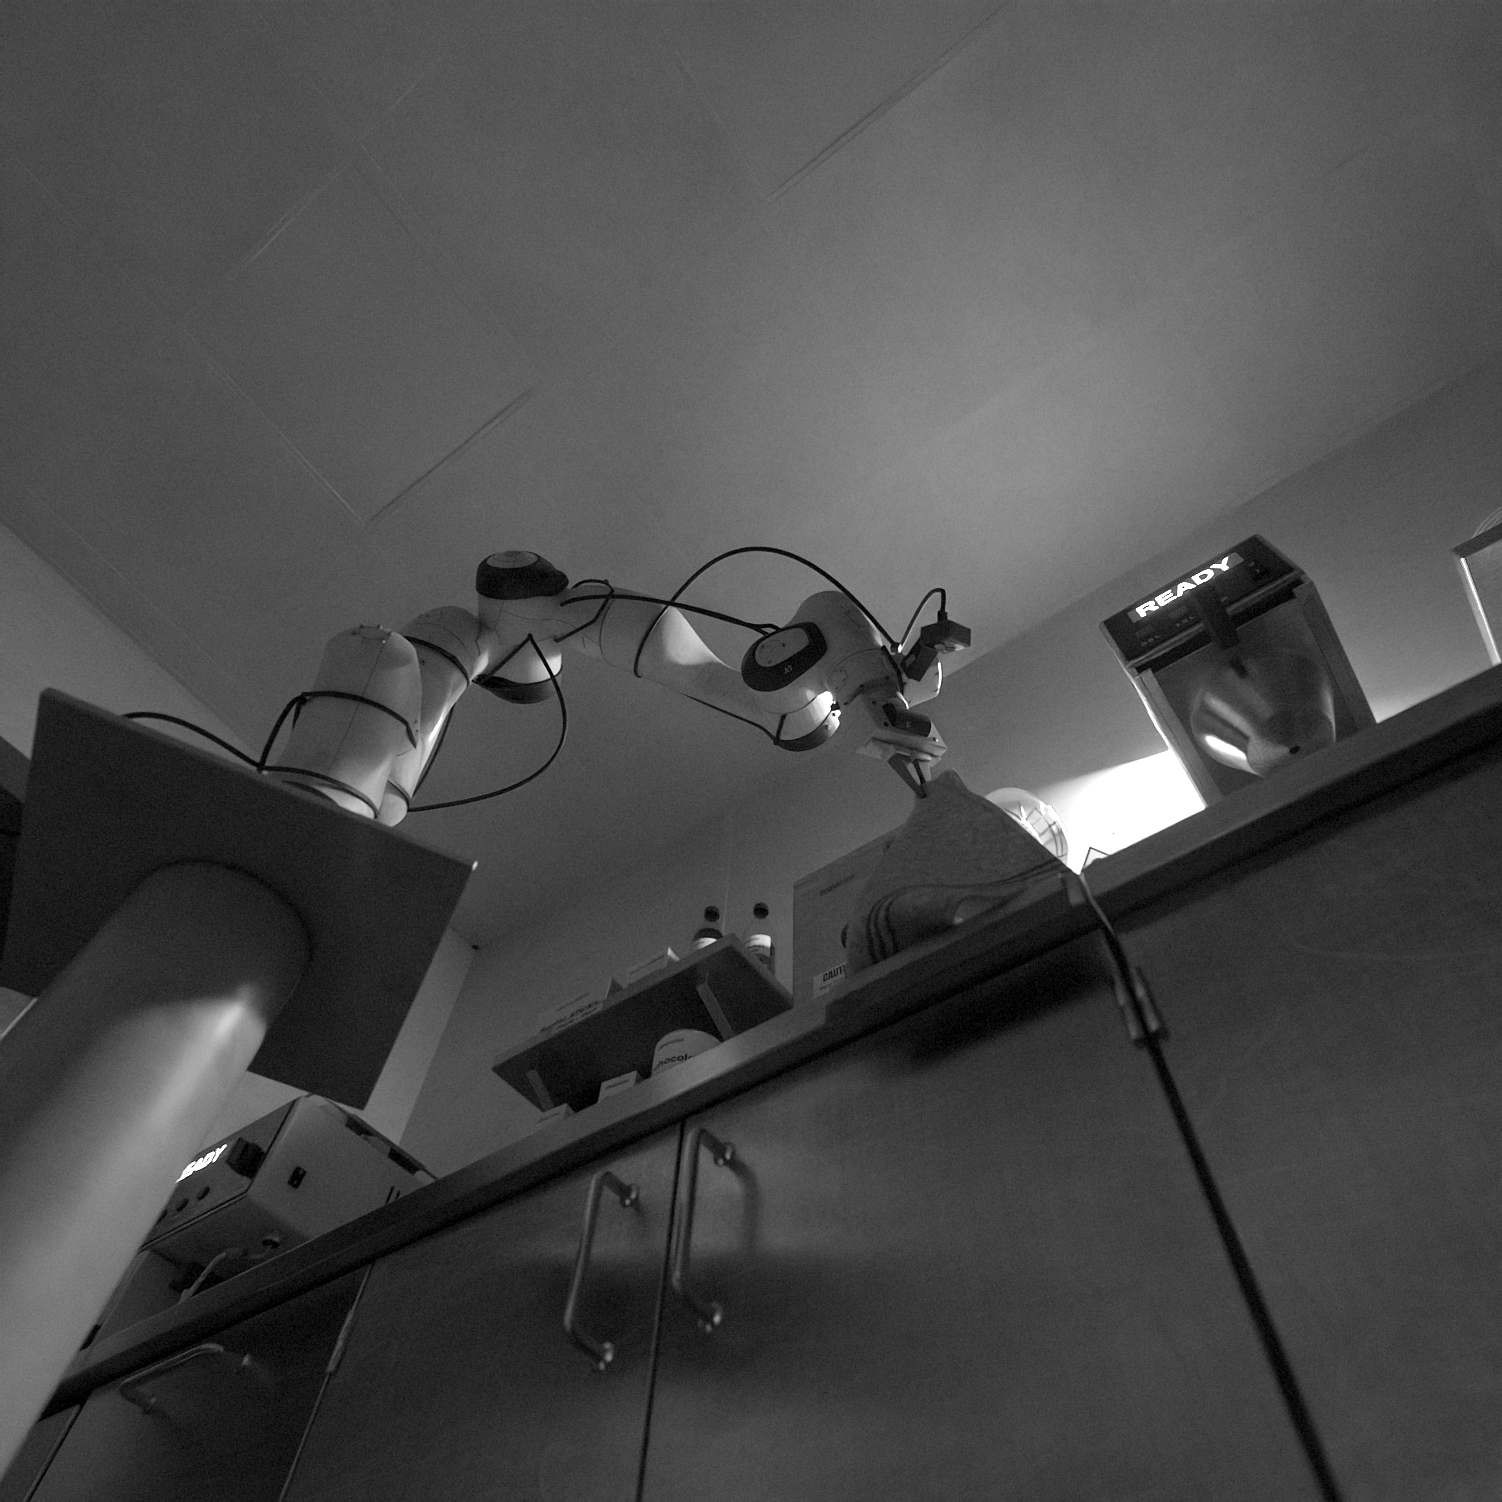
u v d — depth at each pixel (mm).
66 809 787
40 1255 556
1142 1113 631
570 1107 1810
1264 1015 629
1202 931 707
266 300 2175
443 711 1232
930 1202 678
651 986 1799
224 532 2455
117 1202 608
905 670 1180
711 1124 874
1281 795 720
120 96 1981
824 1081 828
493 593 1328
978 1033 765
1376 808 693
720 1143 828
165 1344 1152
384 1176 1847
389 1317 948
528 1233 915
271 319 2195
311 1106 1792
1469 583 1363
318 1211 1701
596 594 1386
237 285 2161
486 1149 2267
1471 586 1362
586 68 1934
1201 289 2102
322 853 802
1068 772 1993
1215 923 705
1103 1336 545
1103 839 1779
